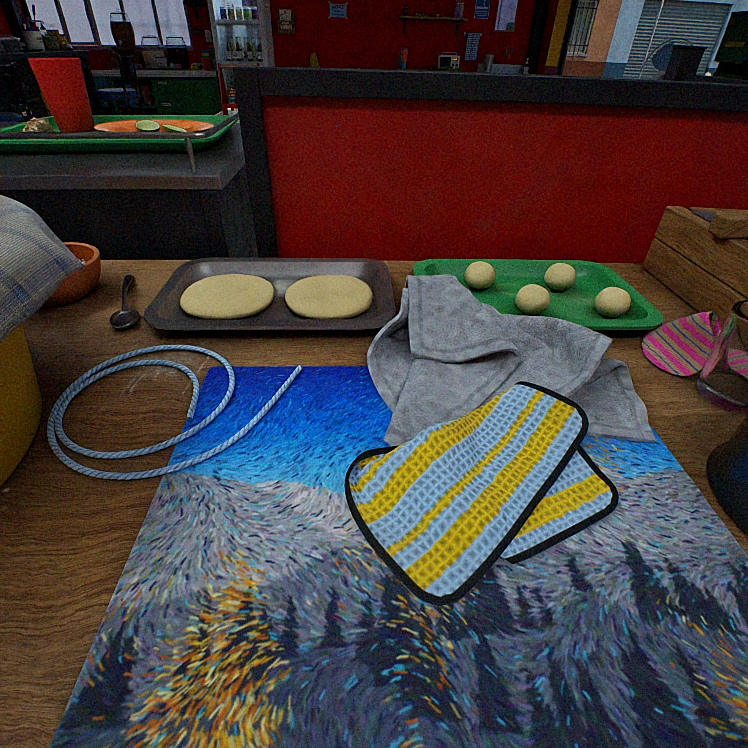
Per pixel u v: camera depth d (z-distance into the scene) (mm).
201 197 596
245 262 552
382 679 210
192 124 793
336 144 586
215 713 196
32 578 245
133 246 635
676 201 649
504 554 259
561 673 213
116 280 547
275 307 497
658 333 448
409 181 619
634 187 634
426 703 202
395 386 383
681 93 552
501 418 340
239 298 481
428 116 570
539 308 471
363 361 420
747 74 2271
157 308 453
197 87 5044
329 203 633
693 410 374
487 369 390
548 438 322
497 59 5438
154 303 461
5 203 301
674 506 293
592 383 392
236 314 463
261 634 224
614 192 638
